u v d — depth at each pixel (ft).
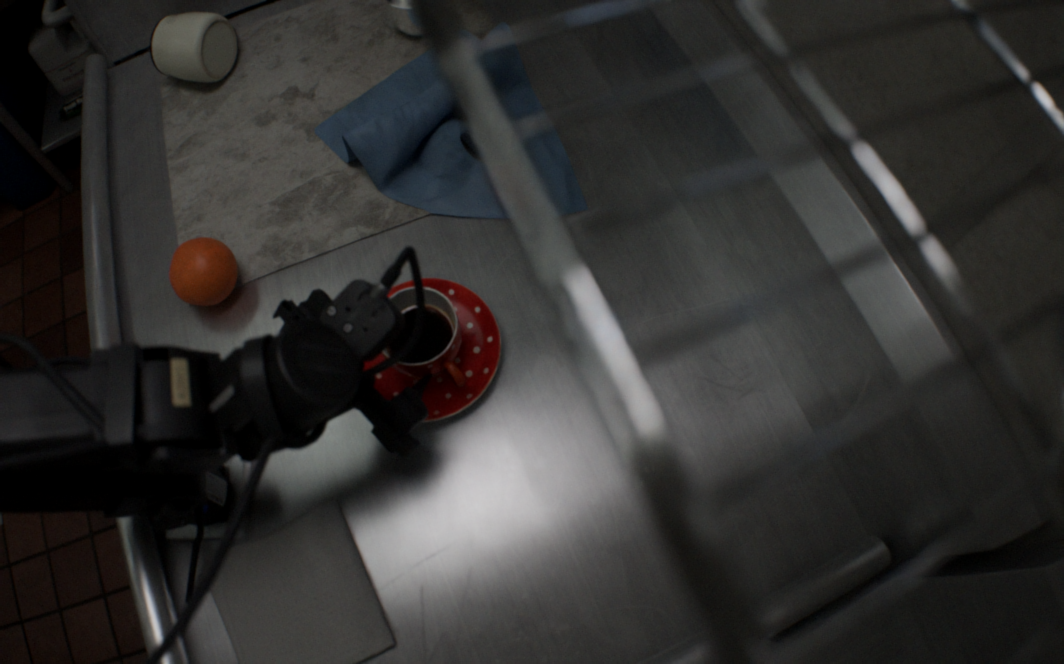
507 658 1.712
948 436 1.404
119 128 2.455
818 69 1.550
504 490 1.906
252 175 2.341
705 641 1.605
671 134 2.199
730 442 1.980
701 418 2.010
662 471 0.357
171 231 2.246
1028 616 1.216
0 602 4.065
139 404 1.064
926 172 1.335
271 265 2.185
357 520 1.857
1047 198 1.038
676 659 1.581
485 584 1.795
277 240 2.226
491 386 2.037
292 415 1.186
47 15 2.278
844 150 1.582
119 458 1.042
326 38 2.645
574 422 1.996
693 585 0.392
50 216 5.574
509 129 0.448
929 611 1.635
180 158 2.374
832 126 0.482
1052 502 1.236
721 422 2.005
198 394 1.167
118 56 2.595
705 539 0.339
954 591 1.495
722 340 2.119
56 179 5.440
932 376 0.380
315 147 2.396
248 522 1.823
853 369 1.670
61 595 4.168
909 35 1.218
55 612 4.110
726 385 2.056
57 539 4.348
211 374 1.245
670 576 1.814
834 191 1.608
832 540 1.858
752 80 1.759
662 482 0.358
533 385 2.042
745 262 2.043
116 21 2.429
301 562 1.767
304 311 1.664
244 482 1.836
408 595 1.775
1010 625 1.287
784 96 1.716
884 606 1.744
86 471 1.267
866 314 1.547
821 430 1.946
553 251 0.414
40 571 4.225
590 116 2.492
